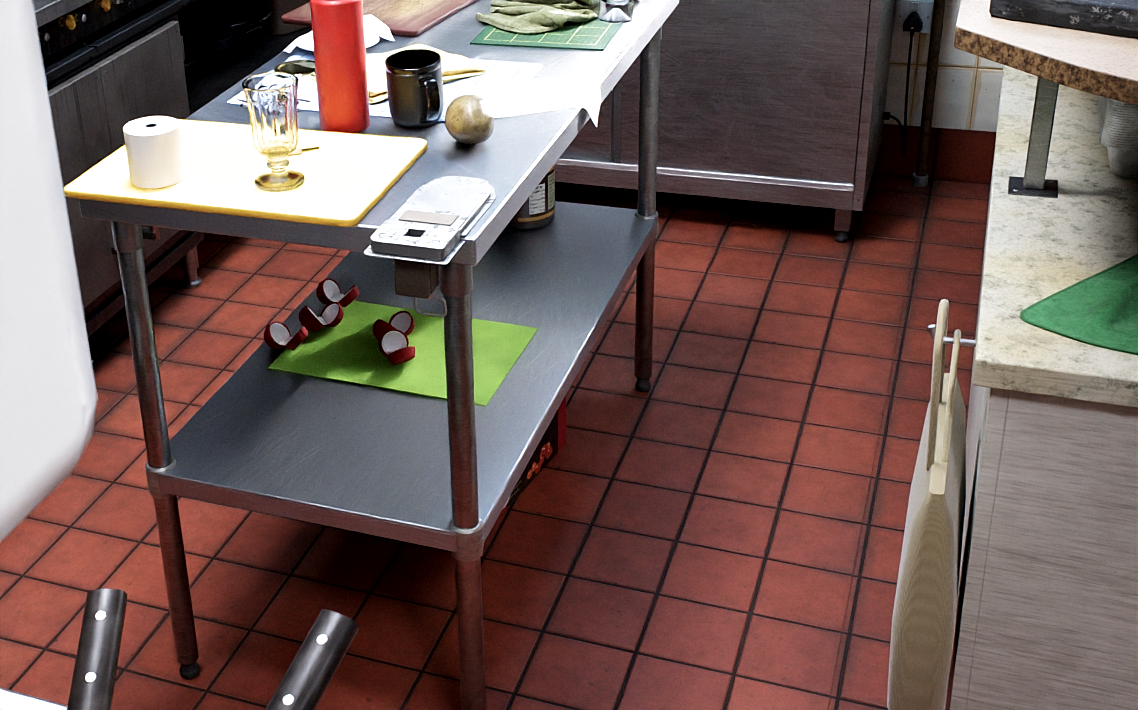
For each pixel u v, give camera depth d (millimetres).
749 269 3710
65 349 461
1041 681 1732
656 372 3276
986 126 4029
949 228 3851
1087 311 1648
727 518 2770
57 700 2435
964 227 3851
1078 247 1804
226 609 2619
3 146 420
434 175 2046
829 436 3000
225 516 2879
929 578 1673
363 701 2385
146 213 2039
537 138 2150
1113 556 1632
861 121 3626
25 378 443
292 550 2765
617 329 3468
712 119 3782
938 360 1637
